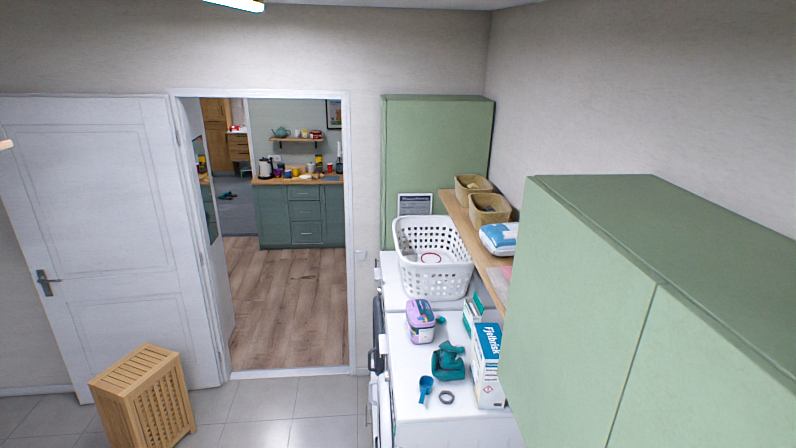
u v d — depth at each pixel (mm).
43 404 3006
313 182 4842
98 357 2876
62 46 2223
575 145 1462
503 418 1463
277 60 2345
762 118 791
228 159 7652
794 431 413
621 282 675
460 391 1539
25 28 2176
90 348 2838
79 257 2581
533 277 1015
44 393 3087
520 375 1111
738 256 673
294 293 4339
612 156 1251
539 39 1739
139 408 2381
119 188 2467
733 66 850
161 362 2500
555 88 1604
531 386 1040
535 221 998
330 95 2443
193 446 2724
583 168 1412
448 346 1565
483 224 1873
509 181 2106
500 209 2019
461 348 1720
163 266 2714
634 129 1151
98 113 2291
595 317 751
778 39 761
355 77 2421
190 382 3104
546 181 1004
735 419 476
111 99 2276
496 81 2282
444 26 2357
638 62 1132
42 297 2633
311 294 4330
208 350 3025
